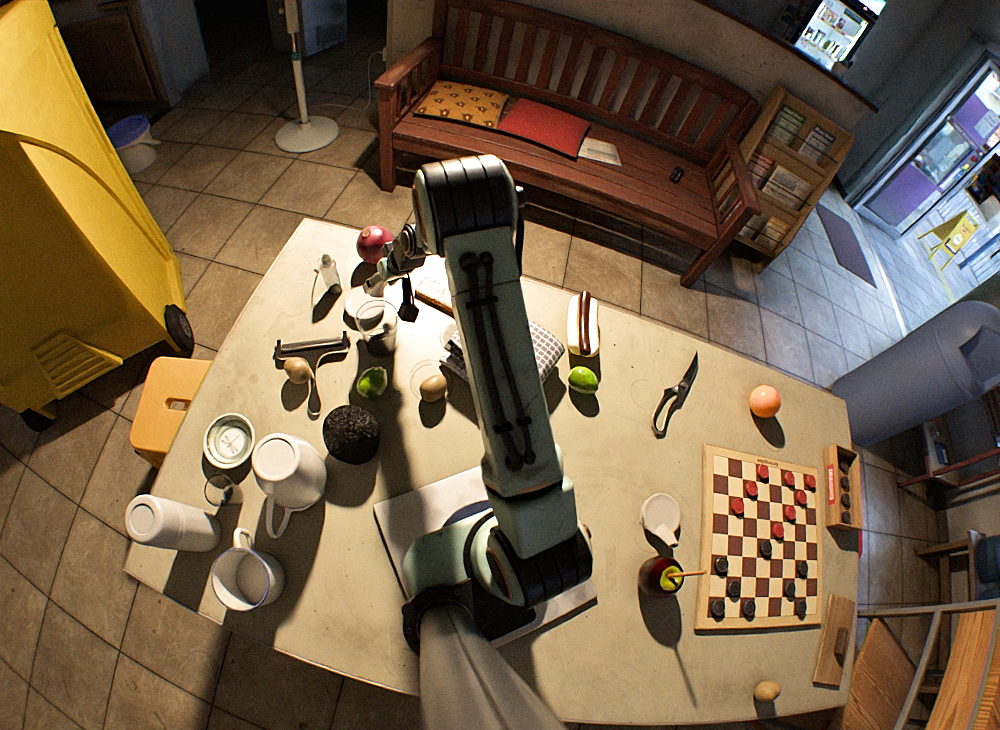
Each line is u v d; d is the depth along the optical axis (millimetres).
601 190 1644
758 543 668
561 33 1545
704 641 580
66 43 1399
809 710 524
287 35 2378
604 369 789
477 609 387
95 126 785
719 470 725
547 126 1705
